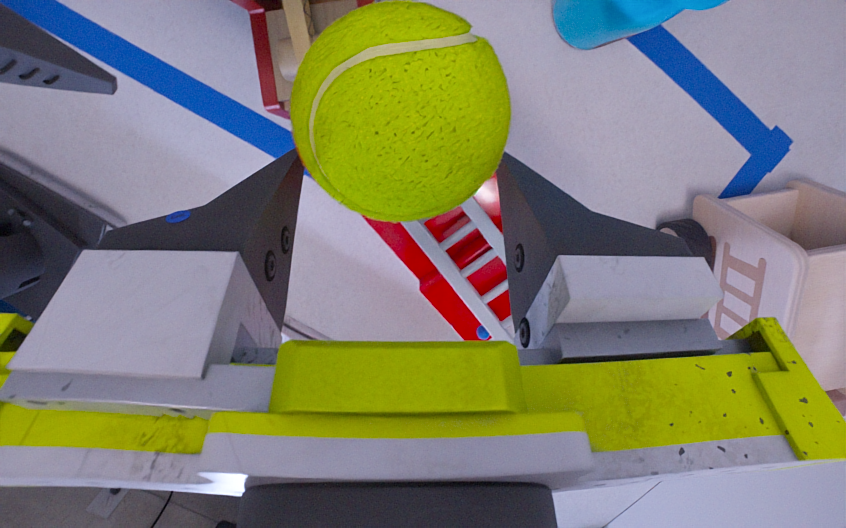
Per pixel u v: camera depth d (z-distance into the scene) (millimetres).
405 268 461
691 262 81
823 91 383
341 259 457
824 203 356
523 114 399
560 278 79
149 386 60
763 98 387
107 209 433
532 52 376
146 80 381
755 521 463
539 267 91
